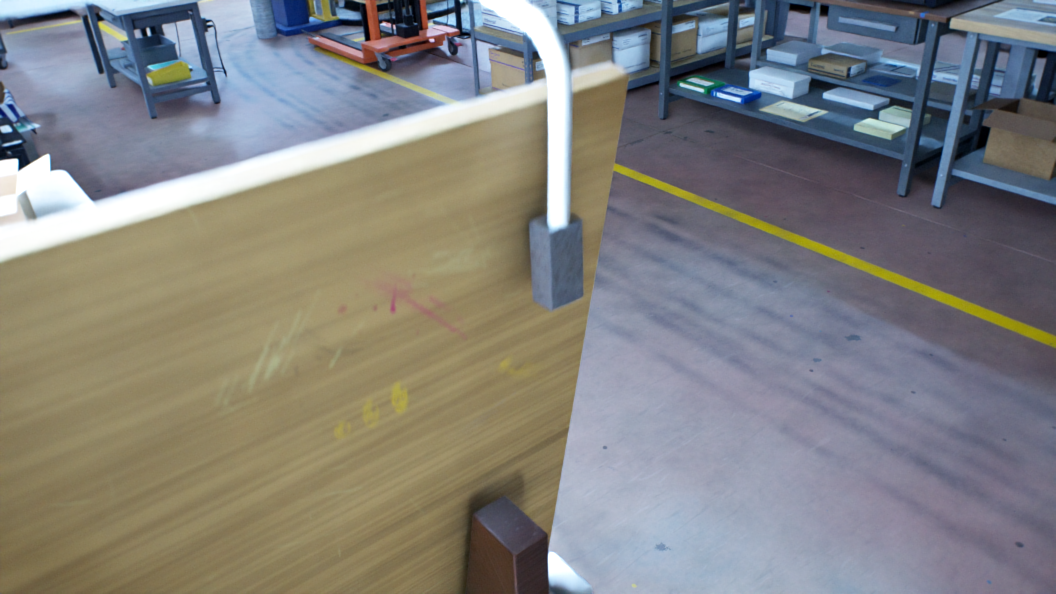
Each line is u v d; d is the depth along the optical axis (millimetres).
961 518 2423
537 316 540
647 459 2698
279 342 414
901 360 3087
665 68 5247
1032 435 2709
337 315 428
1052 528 2376
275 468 464
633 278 3694
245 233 366
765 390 2974
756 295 3524
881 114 4649
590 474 2652
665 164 4784
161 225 339
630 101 5770
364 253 416
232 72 6887
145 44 6650
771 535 2403
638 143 5085
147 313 358
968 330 3231
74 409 362
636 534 2430
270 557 507
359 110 5883
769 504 2506
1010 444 2678
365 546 565
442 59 6922
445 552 639
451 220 441
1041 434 2711
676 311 3447
